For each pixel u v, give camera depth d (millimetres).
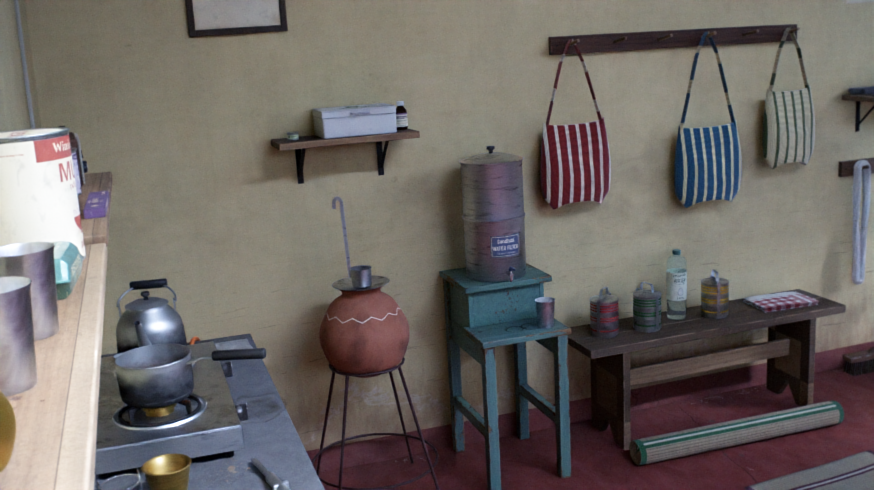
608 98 3703
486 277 3396
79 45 3054
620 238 3841
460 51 3473
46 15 3005
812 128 3937
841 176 4117
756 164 3985
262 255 3385
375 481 3520
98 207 1799
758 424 3614
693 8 3747
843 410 3881
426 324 3640
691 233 3947
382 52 3381
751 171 3984
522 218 3407
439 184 3547
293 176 3365
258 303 3414
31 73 2936
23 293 853
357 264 3505
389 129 3249
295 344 3488
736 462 3489
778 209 4067
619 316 3912
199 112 3219
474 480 3483
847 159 4137
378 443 3673
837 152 4112
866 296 4324
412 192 3519
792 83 3966
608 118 3719
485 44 3499
